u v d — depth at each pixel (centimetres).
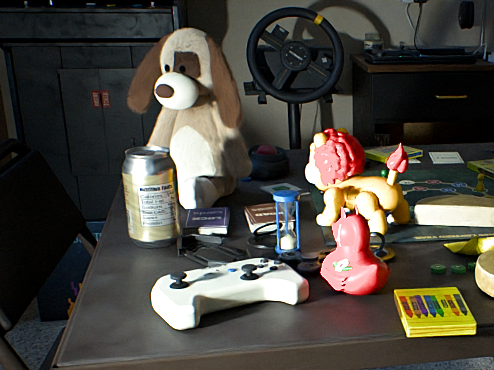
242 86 280.5
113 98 225.2
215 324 78.9
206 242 101.2
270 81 234.5
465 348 79.6
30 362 217.0
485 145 161.2
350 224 84.6
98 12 208.5
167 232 99.0
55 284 238.3
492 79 257.3
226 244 101.5
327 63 231.7
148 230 98.0
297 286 82.7
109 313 80.9
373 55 256.4
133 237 99.1
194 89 110.9
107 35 211.0
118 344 74.4
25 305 99.9
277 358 75.1
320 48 235.9
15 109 220.4
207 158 116.1
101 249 99.0
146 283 88.7
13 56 216.5
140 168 95.4
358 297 85.9
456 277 92.0
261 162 132.0
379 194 104.1
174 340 75.4
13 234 105.8
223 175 117.7
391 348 77.6
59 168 229.3
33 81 219.8
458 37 290.9
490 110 260.8
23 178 117.3
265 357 74.7
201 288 81.0
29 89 220.3
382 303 84.5
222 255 96.7
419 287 88.9
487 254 91.7
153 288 81.5
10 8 203.7
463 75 254.7
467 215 108.7
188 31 111.1
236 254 97.2
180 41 110.8
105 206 235.9
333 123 292.1
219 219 107.0
